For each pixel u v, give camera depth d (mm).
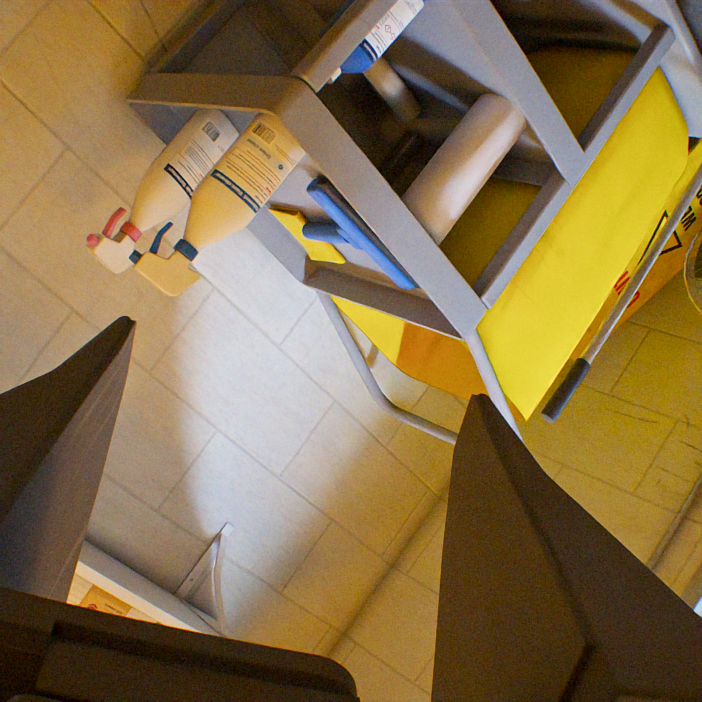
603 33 1841
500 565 135
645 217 1854
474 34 1389
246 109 1261
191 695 82
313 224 1646
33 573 117
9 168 1499
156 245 1315
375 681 2169
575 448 2241
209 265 1798
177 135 1473
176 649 85
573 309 1778
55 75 1502
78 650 83
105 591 1579
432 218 1553
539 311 1717
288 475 2057
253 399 1947
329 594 2232
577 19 1853
